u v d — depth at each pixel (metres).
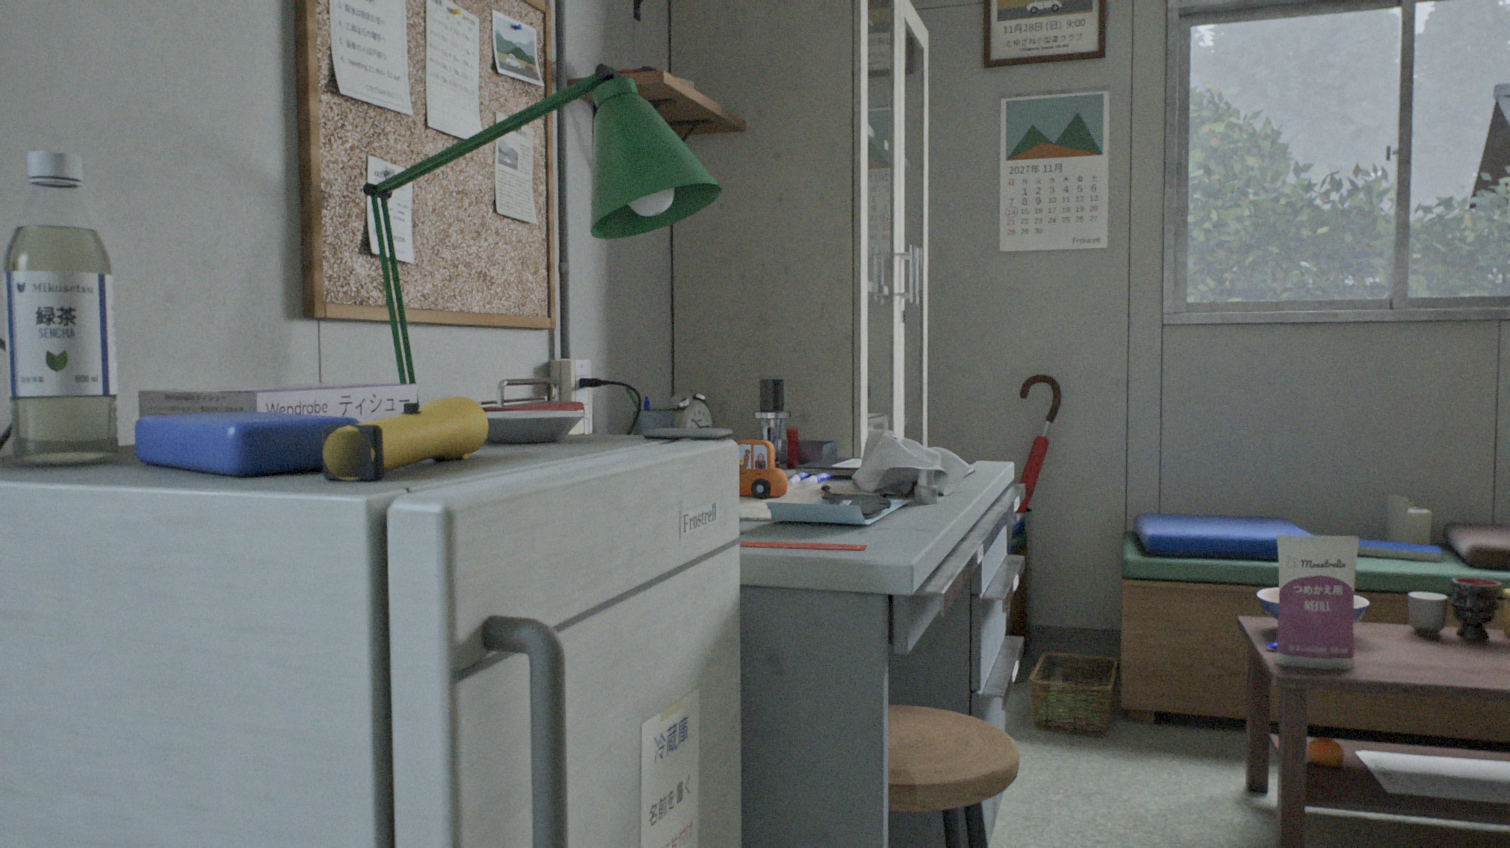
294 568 0.621
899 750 1.352
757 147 2.251
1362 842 2.102
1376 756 2.195
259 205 1.216
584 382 1.836
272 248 1.235
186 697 0.650
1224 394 3.116
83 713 0.676
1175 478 3.169
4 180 0.938
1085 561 3.258
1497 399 2.914
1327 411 3.038
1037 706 2.810
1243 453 3.110
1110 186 3.178
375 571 0.610
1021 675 3.134
